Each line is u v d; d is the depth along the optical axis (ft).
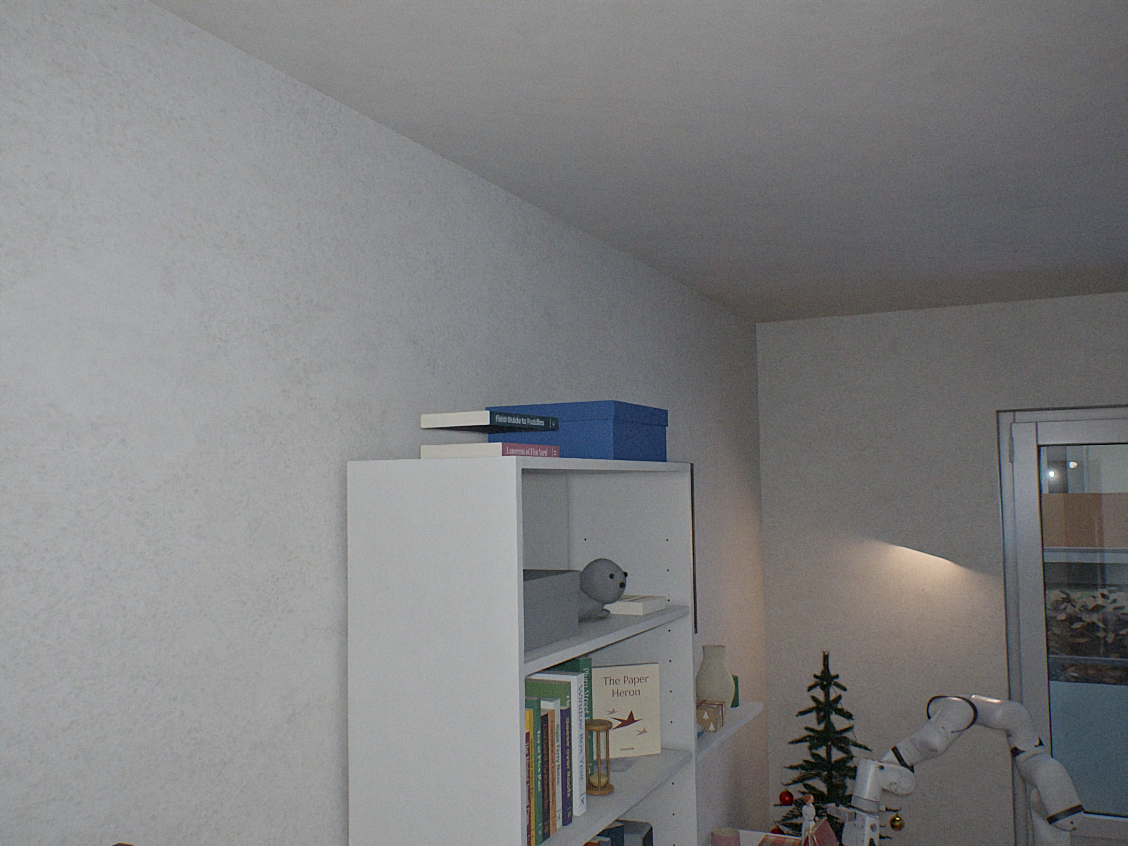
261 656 4.723
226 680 4.518
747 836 10.573
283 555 4.886
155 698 4.158
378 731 5.111
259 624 4.719
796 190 7.206
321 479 5.164
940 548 12.071
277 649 4.822
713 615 11.004
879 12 4.490
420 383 6.019
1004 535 12.140
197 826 4.333
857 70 5.120
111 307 4.040
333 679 5.186
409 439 5.891
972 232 8.517
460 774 4.898
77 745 3.820
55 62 3.853
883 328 12.466
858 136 6.100
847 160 6.552
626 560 7.325
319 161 5.252
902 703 12.175
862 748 11.397
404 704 5.052
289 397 4.970
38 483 3.716
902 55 4.948
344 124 5.456
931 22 4.597
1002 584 11.766
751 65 5.037
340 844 5.183
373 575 5.167
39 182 3.770
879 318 12.492
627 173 6.747
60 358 3.821
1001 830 11.654
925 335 12.253
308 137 5.180
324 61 4.906
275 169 4.945
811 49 4.862
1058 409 11.961
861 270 9.976
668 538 7.196
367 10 4.391
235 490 4.615
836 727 12.490
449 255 6.374
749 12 4.470
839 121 5.840
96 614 3.919
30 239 3.727
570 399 7.912
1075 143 6.294
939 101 5.558
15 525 3.627
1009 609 12.081
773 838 10.492
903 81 5.271
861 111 5.688
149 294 4.215
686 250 8.997
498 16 4.467
